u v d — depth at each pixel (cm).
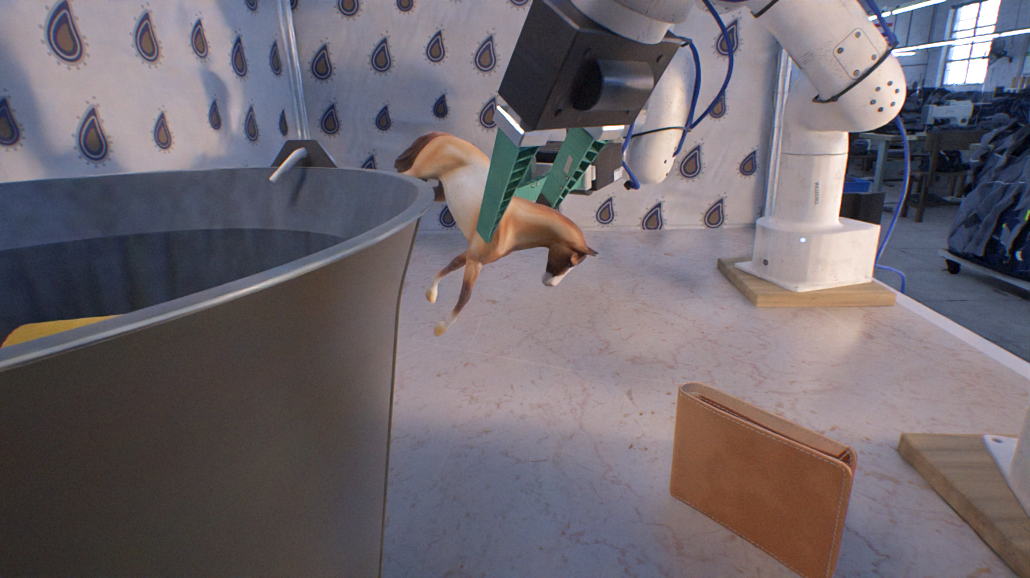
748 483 31.4
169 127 74.8
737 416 32.5
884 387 49.2
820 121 63.7
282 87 106.0
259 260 31.8
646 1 28.5
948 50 1576.0
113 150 65.2
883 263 369.2
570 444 42.9
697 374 53.0
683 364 55.1
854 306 68.2
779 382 50.8
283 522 13.5
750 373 52.7
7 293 28.9
